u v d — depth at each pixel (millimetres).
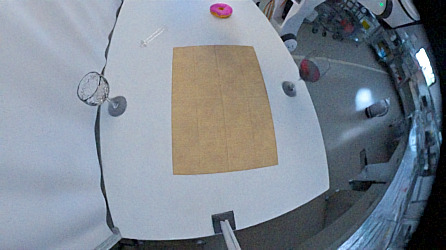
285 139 373
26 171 115
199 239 879
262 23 507
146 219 323
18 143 112
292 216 881
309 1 290
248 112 394
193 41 475
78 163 276
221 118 391
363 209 345
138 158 371
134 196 342
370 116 999
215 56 448
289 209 314
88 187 294
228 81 421
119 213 326
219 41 473
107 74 452
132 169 363
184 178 355
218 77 426
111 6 507
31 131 152
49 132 205
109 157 373
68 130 274
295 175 342
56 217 145
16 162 96
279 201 324
